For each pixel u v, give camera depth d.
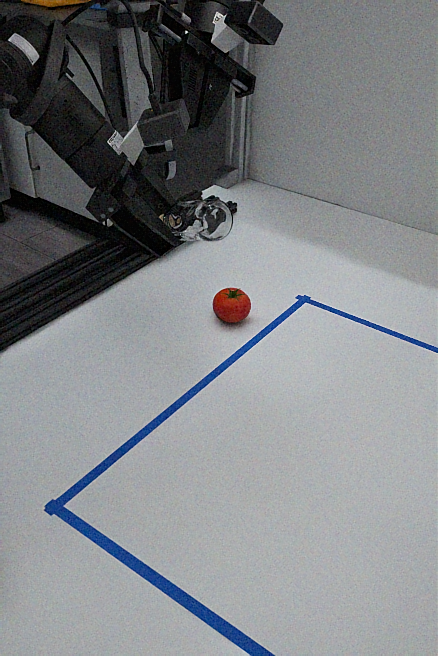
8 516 0.664
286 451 0.749
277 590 0.602
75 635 0.562
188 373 0.862
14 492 0.690
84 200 2.644
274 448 0.753
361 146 1.230
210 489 0.700
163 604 0.588
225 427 0.779
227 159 1.389
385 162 1.216
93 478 0.708
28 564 0.619
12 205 3.055
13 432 0.763
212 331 0.943
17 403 0.805
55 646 0.554
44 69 0.557
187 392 0.830
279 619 0.579
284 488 0.703
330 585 0.608
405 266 1.118
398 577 0.617
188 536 0.649
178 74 0.677
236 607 0.587
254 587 0.604
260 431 0.775
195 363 0.880
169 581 0.607
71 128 0.575
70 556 0.627
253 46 1.259
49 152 2.644
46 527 0.654
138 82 1.001
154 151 1.062
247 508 0.680
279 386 0.845
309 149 1.301
